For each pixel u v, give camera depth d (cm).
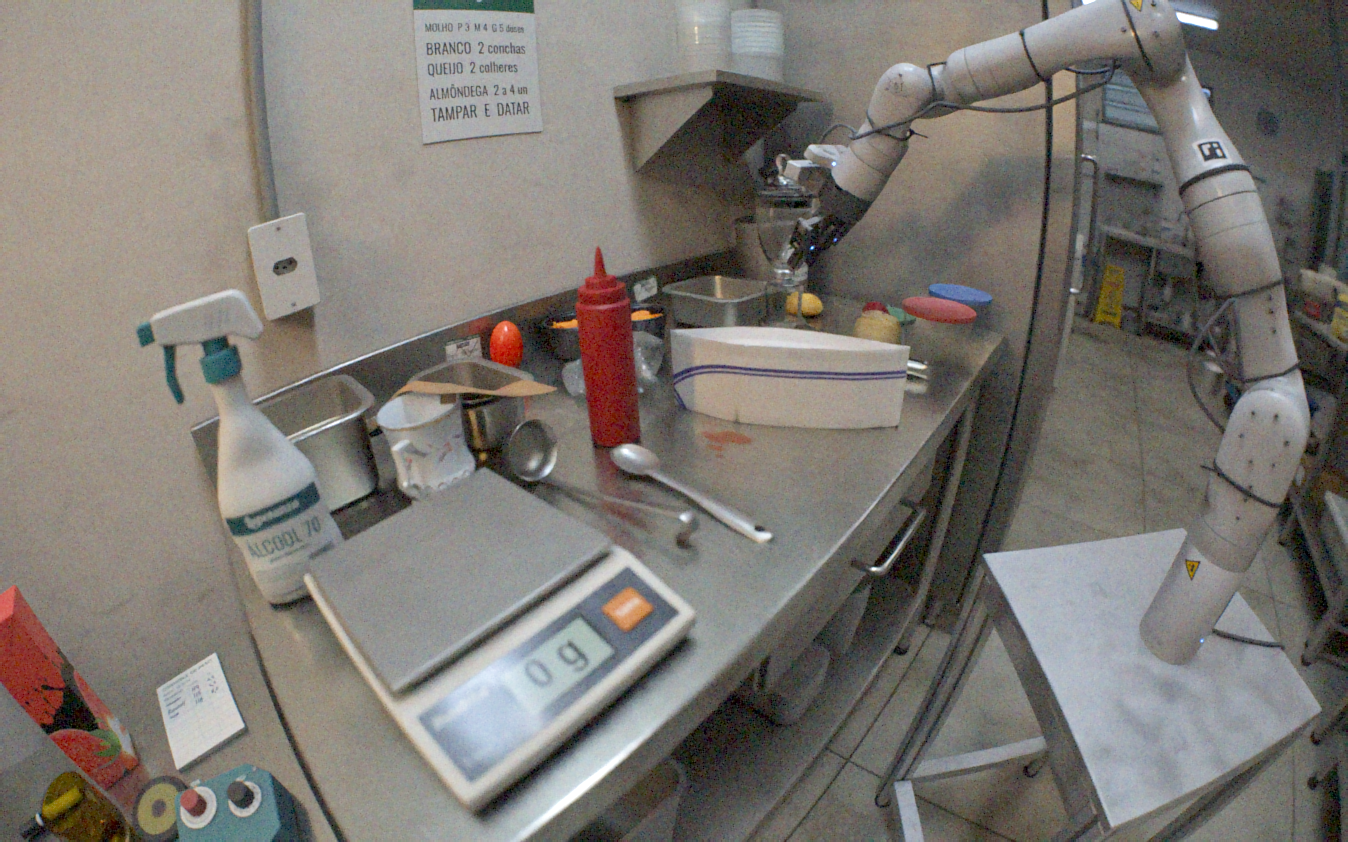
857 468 52.8
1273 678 32.0
